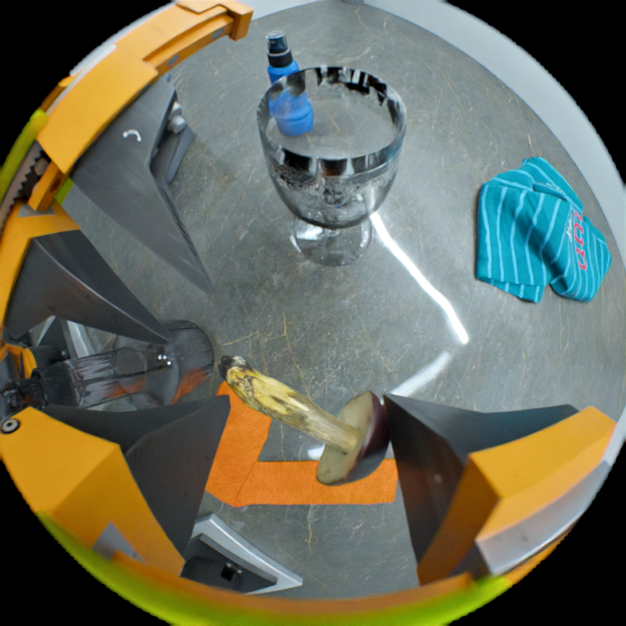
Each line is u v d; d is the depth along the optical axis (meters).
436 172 0.265
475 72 0.257
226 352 0.281
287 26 0.285
